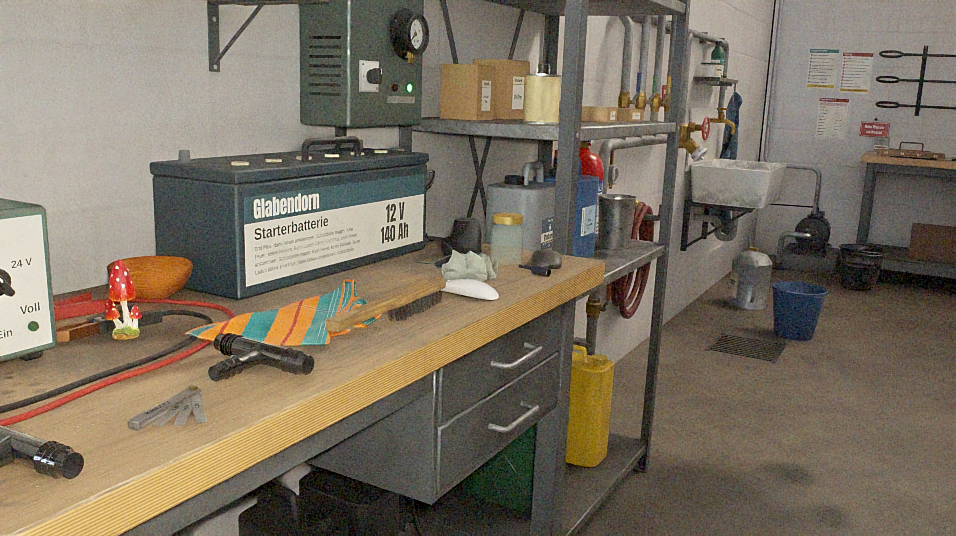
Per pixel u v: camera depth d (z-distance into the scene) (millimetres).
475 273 1333
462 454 1243
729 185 4114
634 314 3791
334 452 1265
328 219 1334
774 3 5755
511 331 1335
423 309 1161
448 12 2021
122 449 693
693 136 4203
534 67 2491
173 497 684
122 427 737
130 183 1277
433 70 1999
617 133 1915
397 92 1661
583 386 2342
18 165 1109
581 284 1472
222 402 806
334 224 1349
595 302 3024
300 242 1281
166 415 758
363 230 1423
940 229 5585
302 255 1290
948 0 5434
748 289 4638
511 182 1850
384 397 1035
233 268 1174
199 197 1184
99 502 618
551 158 2592
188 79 1348
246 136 1484
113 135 1237
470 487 2190
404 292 1118
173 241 1231
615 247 2326
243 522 1468
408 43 1607
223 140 1436
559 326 1519
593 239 2189
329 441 945
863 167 5905
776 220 6291
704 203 4251
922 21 5538
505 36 2300
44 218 877
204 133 1396
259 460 775
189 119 1362
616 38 3076
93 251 1236
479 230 1527
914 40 5585
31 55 1102
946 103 5556
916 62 5604
